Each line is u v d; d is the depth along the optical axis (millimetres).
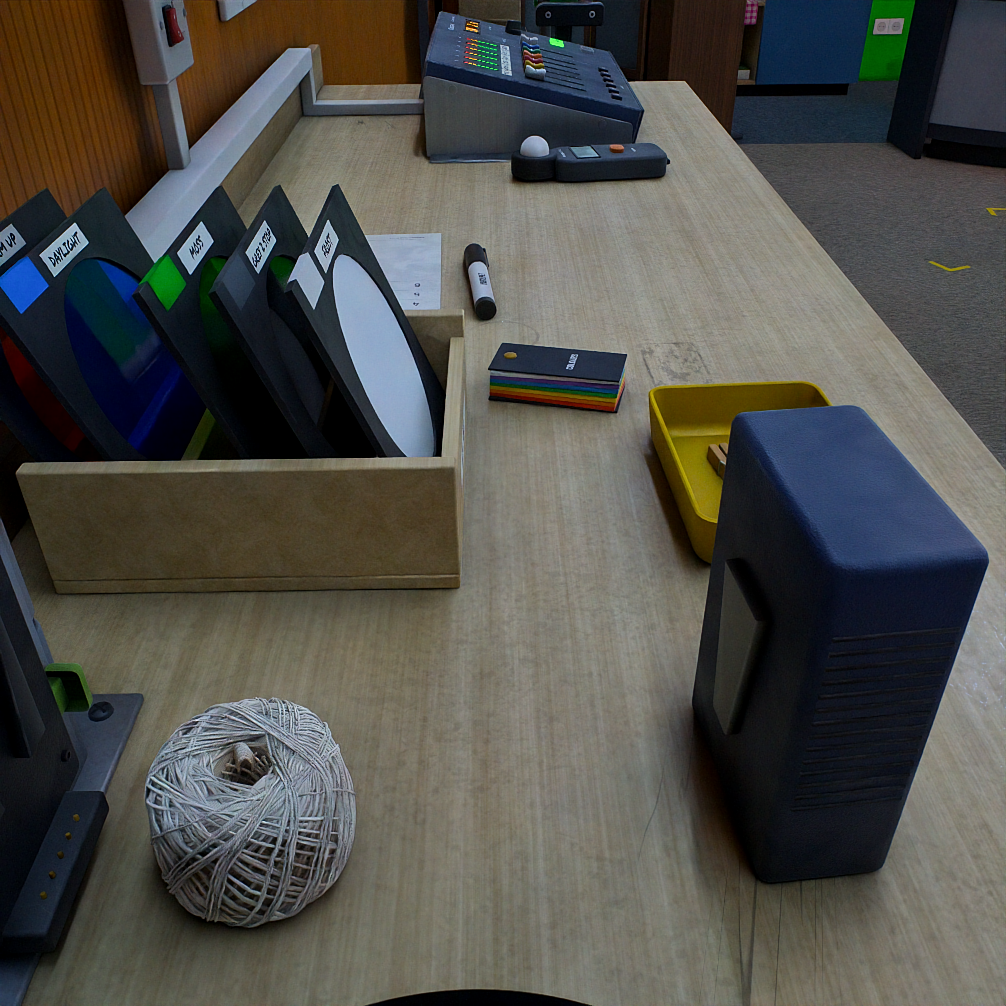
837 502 300
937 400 665
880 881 359
